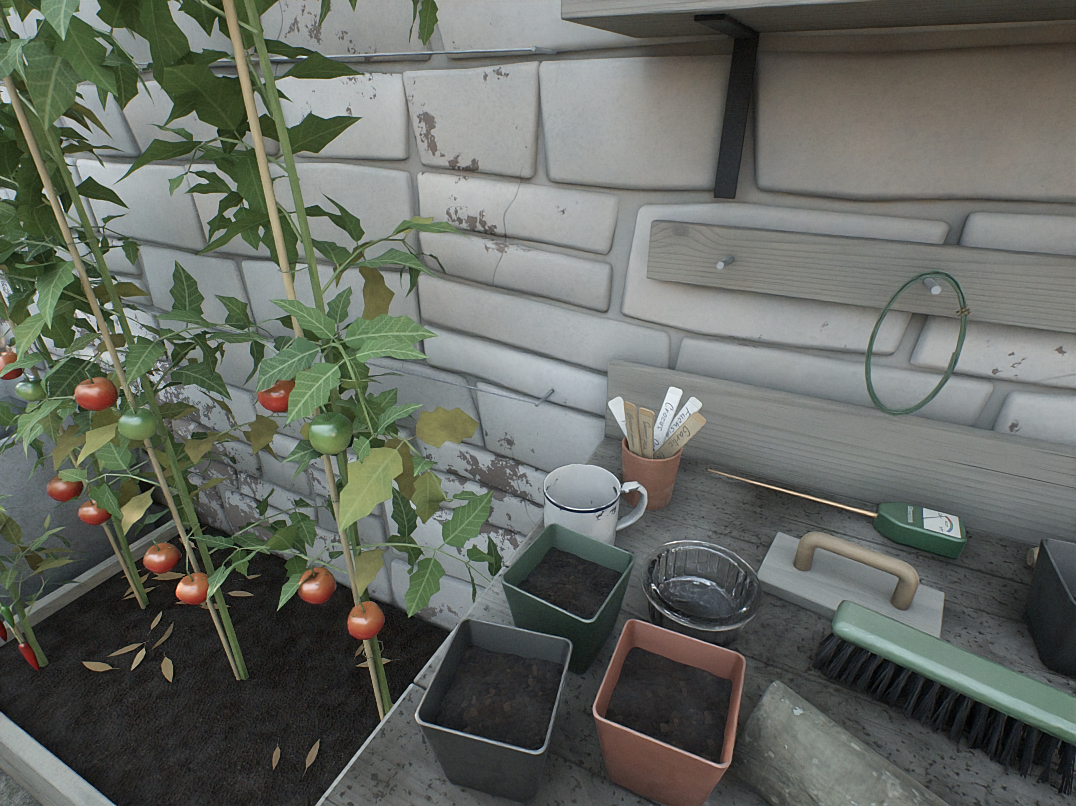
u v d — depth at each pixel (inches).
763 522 26.75
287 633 50.92
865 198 24.00
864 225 24.40
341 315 34.65
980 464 25.04
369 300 30.60
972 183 22.11
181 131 27.41
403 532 32.64
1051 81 20.15
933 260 23.03
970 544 25.44
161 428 37.10
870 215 24.33
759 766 15.24
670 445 26.75
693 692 16.57
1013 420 25.01
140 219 46.79
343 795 16.31
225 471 58.23
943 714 17.68
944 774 16.82
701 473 30.25
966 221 22.97
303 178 37.20
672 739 15.31
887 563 21.10
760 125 24.59
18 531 45.35
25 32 43.55
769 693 15.93
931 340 25.15
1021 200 21.87
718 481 29.62
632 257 29.62
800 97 23.55
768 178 25.19
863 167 23.47
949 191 22.52
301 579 33.97
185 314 31.56
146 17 21.35
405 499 32.99
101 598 54.89
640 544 25.46
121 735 42.95
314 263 26.14
